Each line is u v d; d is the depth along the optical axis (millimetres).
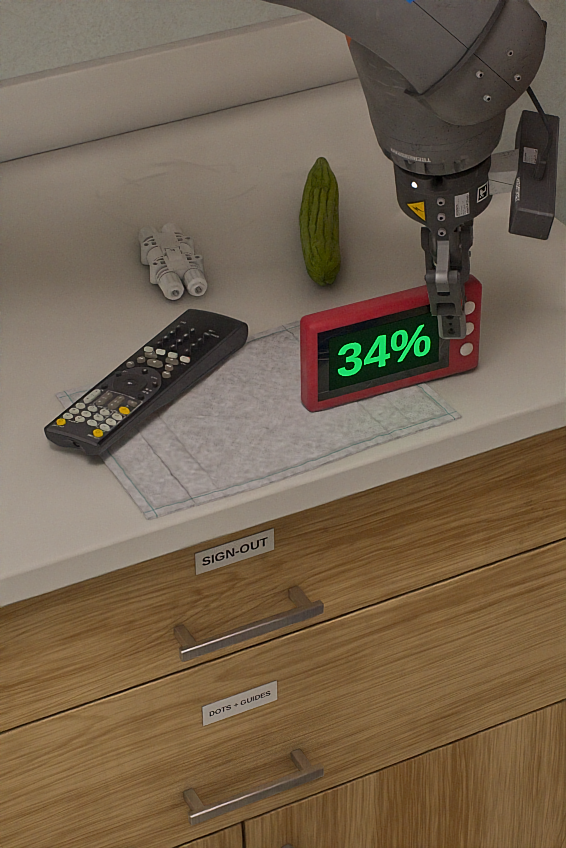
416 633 1787
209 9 2070
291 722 1771
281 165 2016
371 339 1640
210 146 2051
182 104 2090
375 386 1668
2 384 1704
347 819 1875
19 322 1783
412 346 1662
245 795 1746
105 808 1719
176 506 1560
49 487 1585
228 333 1712
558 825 2035
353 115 2104
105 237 1903
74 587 1575
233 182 1988
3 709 1607
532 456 1738
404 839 1930
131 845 1758
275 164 2018
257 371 1711
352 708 1799
